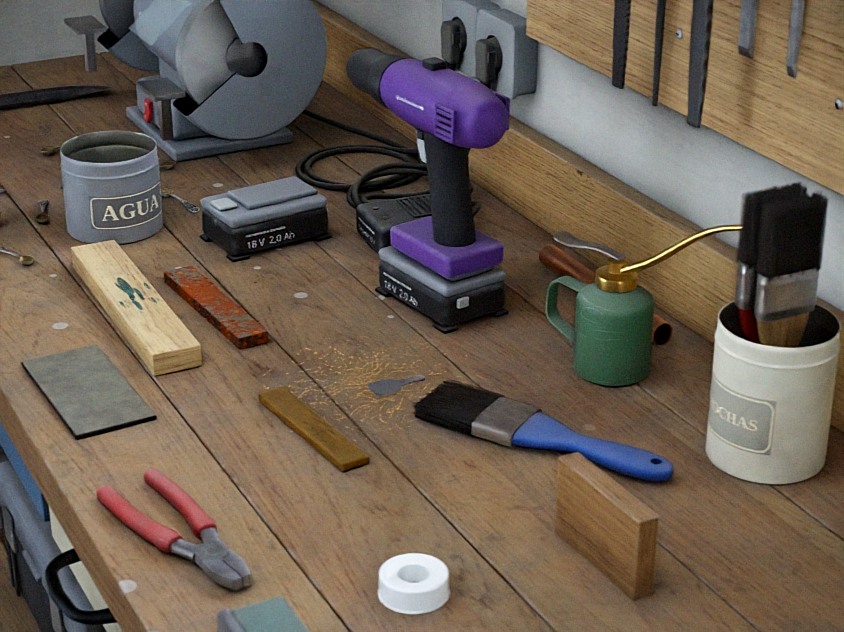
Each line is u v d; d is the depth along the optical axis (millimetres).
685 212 1558
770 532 1245
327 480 1310
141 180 1706
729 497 1289
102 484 1303
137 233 1724
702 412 1408
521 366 1483
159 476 1289
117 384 1440
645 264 1406
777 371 1260
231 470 1323
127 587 1180
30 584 2197
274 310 1583
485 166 1845
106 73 2235
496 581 1188
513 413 1369
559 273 1642
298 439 1367
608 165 1662
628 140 1620
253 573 1196
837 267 1377
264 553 1219
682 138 1538
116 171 1687
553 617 1149
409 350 1510
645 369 1455
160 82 1846
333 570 1200
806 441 1292
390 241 1686
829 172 1306
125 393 1426
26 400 1424
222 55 1841
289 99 1883
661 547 1227
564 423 1391
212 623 1143
